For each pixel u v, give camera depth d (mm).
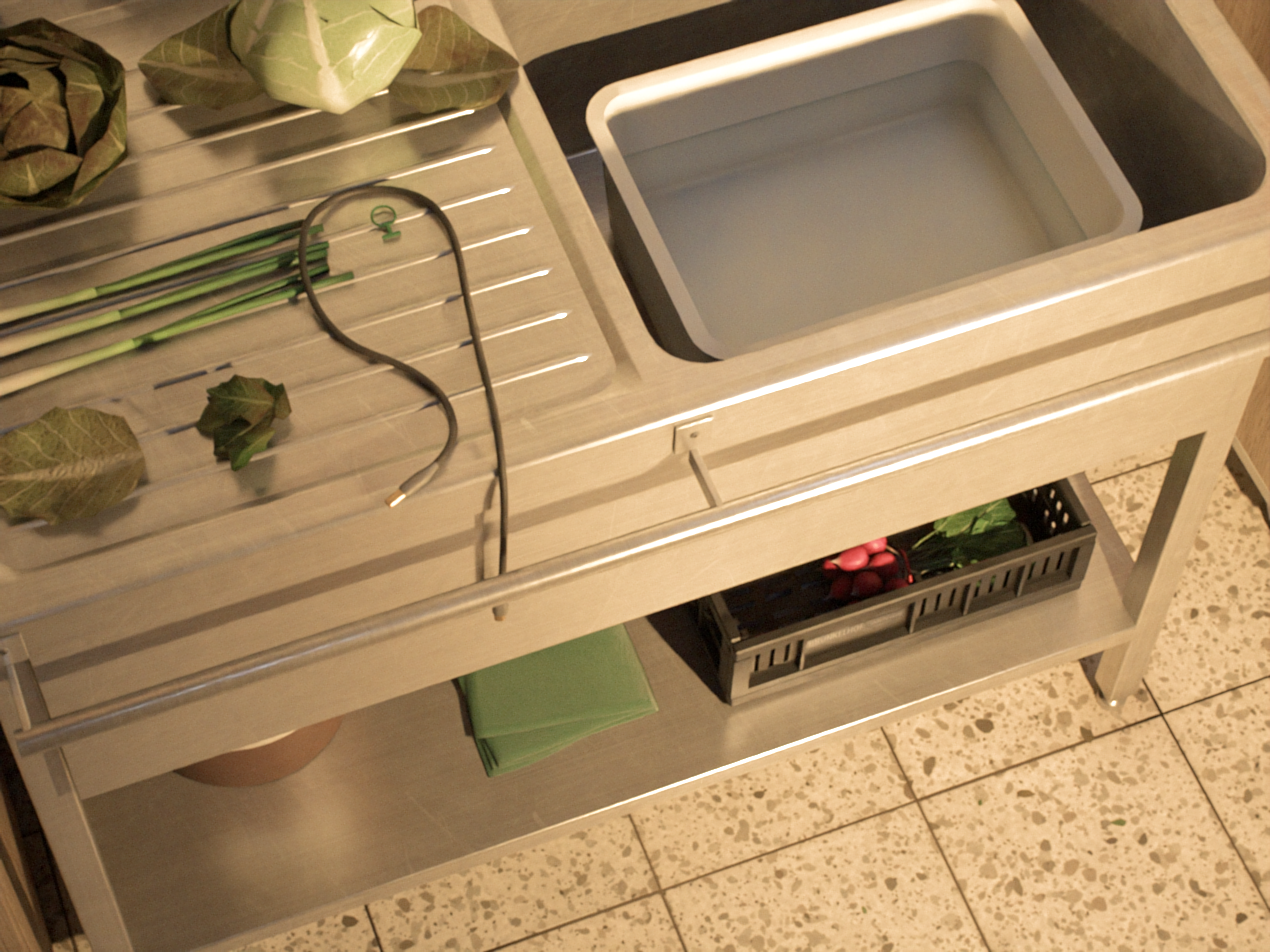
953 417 2176
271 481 1975
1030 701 2892
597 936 2733
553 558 1988
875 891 2765
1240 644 2935
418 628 1961
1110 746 2863
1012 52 2394
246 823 2579
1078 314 2102
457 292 2071
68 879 2292
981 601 2686
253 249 2095
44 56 2106
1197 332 2213
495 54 2200
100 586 1913
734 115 2405
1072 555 2674
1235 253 2116
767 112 2419
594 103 2323
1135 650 2763
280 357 2037
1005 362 2133
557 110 2457
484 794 2600
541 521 2065
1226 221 2116
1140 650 2768
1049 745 2863
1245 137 2185
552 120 2465
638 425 1998
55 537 1945
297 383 2024
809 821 2809
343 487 1965
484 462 1978
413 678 2195
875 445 2165
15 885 2410
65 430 1988
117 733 2087
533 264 2091
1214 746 2865
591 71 2432
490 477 1974
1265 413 2830
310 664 1945
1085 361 2182
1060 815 2817
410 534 1996
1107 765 2851
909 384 2105
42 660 1959
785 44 2364
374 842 2570
